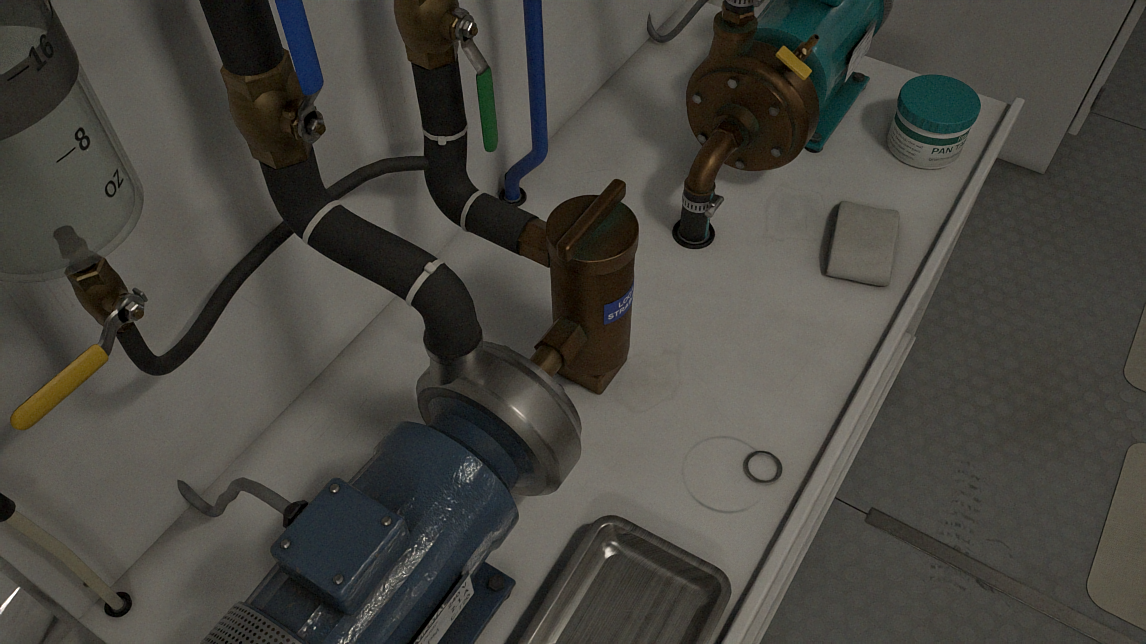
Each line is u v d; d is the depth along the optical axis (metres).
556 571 0.729
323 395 0.835
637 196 0.990
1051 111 1.720
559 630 0.695
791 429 0.808
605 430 0.809
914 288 0.891
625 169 1.016
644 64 1.133
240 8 0.500
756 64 0.879
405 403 0.829
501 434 0.658
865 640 1.253
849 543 1.341
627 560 0.730
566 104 1.042
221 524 0.757
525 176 1.011
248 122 0.553
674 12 1.201
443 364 0.643
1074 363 1.535
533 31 0.795
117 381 0.636
